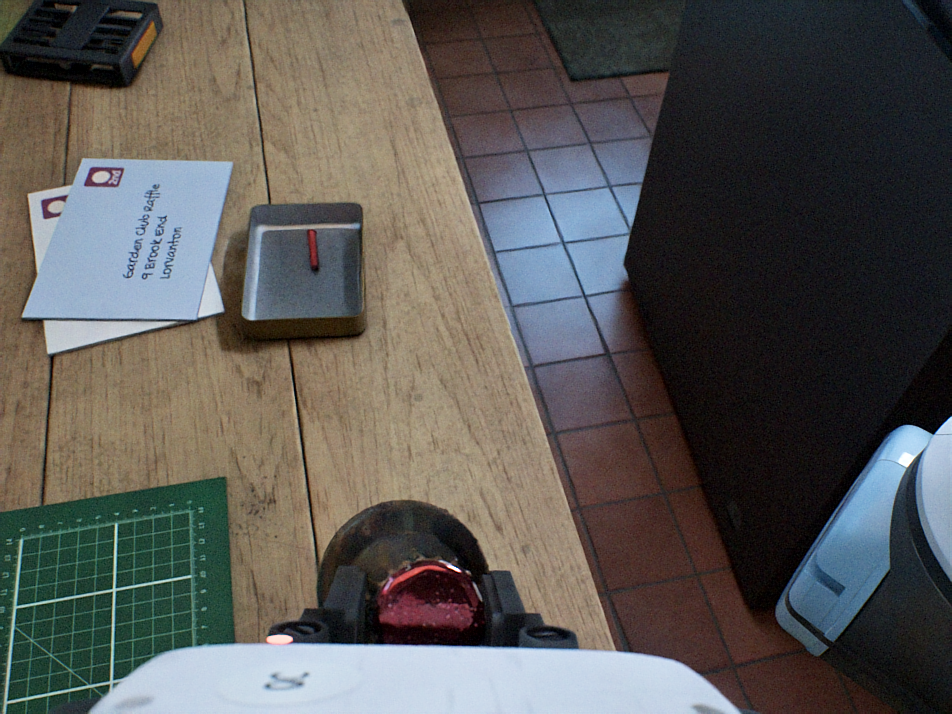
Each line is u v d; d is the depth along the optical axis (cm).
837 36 101.3
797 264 115.8
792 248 116.6
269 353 59.0
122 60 73.8
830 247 107.5
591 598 49.7
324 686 12.9
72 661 45.9
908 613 27.6
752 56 121.7
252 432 55.2
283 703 12.2
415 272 64.1
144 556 49.5
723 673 138.4
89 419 55.2
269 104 75.0
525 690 13.1
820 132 107.0
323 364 58.7
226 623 47.5
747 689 137.1
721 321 141.4
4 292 61.1
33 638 46.5
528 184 205.5
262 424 55.6
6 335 58.9
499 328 61.3
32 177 68.2
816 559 30.4
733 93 128.6
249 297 61.3
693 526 153.7
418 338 60.4
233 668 14.0
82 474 52.9
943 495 26.0
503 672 14.0
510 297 183.9
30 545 49.6
